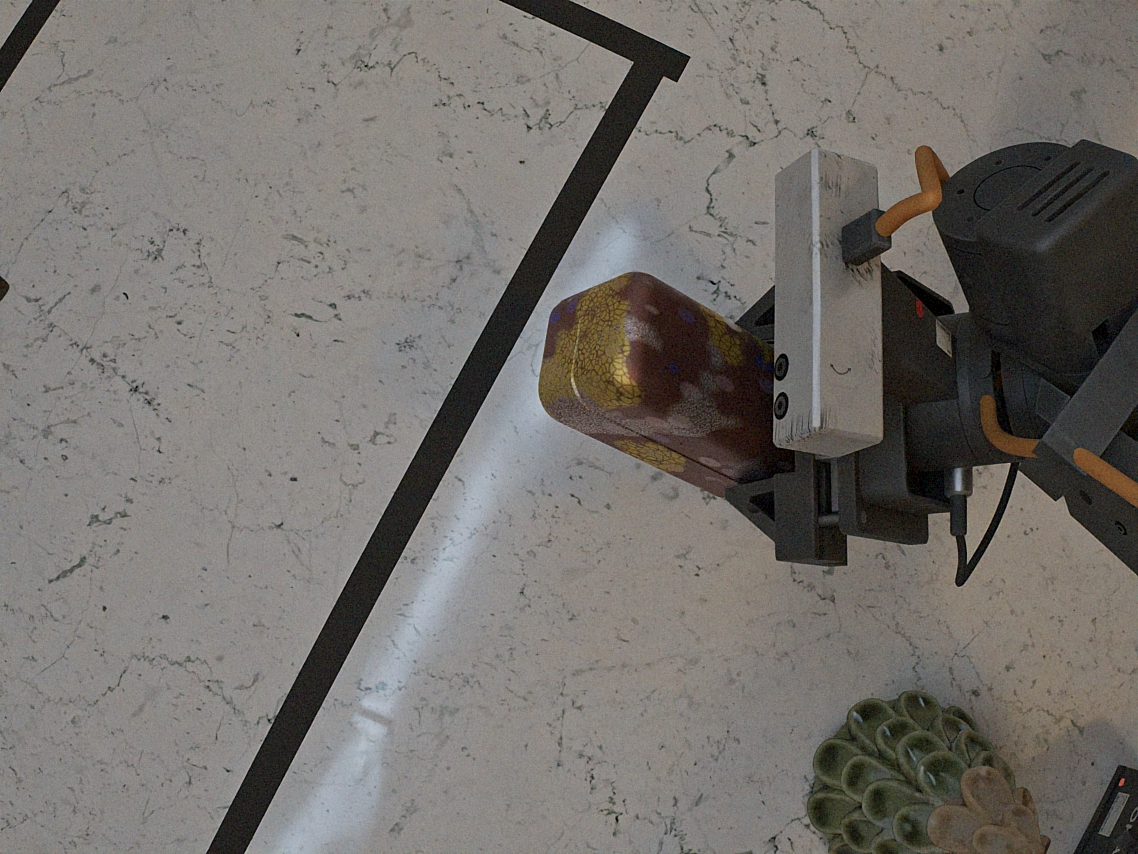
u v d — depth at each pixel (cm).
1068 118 79.5
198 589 75.4
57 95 79.0
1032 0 80.5
